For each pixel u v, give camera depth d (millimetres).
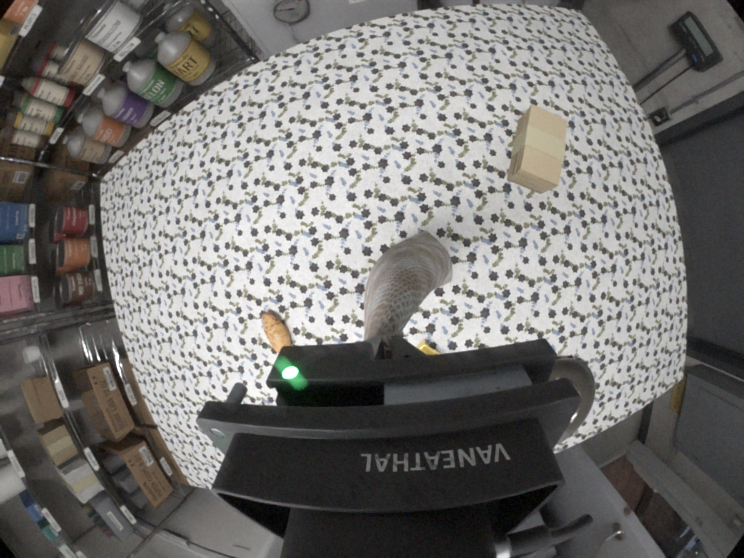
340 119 559
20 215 501
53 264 819
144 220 657
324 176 574
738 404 305
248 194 601
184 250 639
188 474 731
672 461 738
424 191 549
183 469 733
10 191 484
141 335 694
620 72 429
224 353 644
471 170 531
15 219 472
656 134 743
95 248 969
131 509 892
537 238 523
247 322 626
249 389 643
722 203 493
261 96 578
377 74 538
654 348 486
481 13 480
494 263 541
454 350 566
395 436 56
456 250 550
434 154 539
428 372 69
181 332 662
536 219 520
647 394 494
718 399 443
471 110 518
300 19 579
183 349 666
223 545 787
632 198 472
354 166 563
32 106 308
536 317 536
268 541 850
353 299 586
